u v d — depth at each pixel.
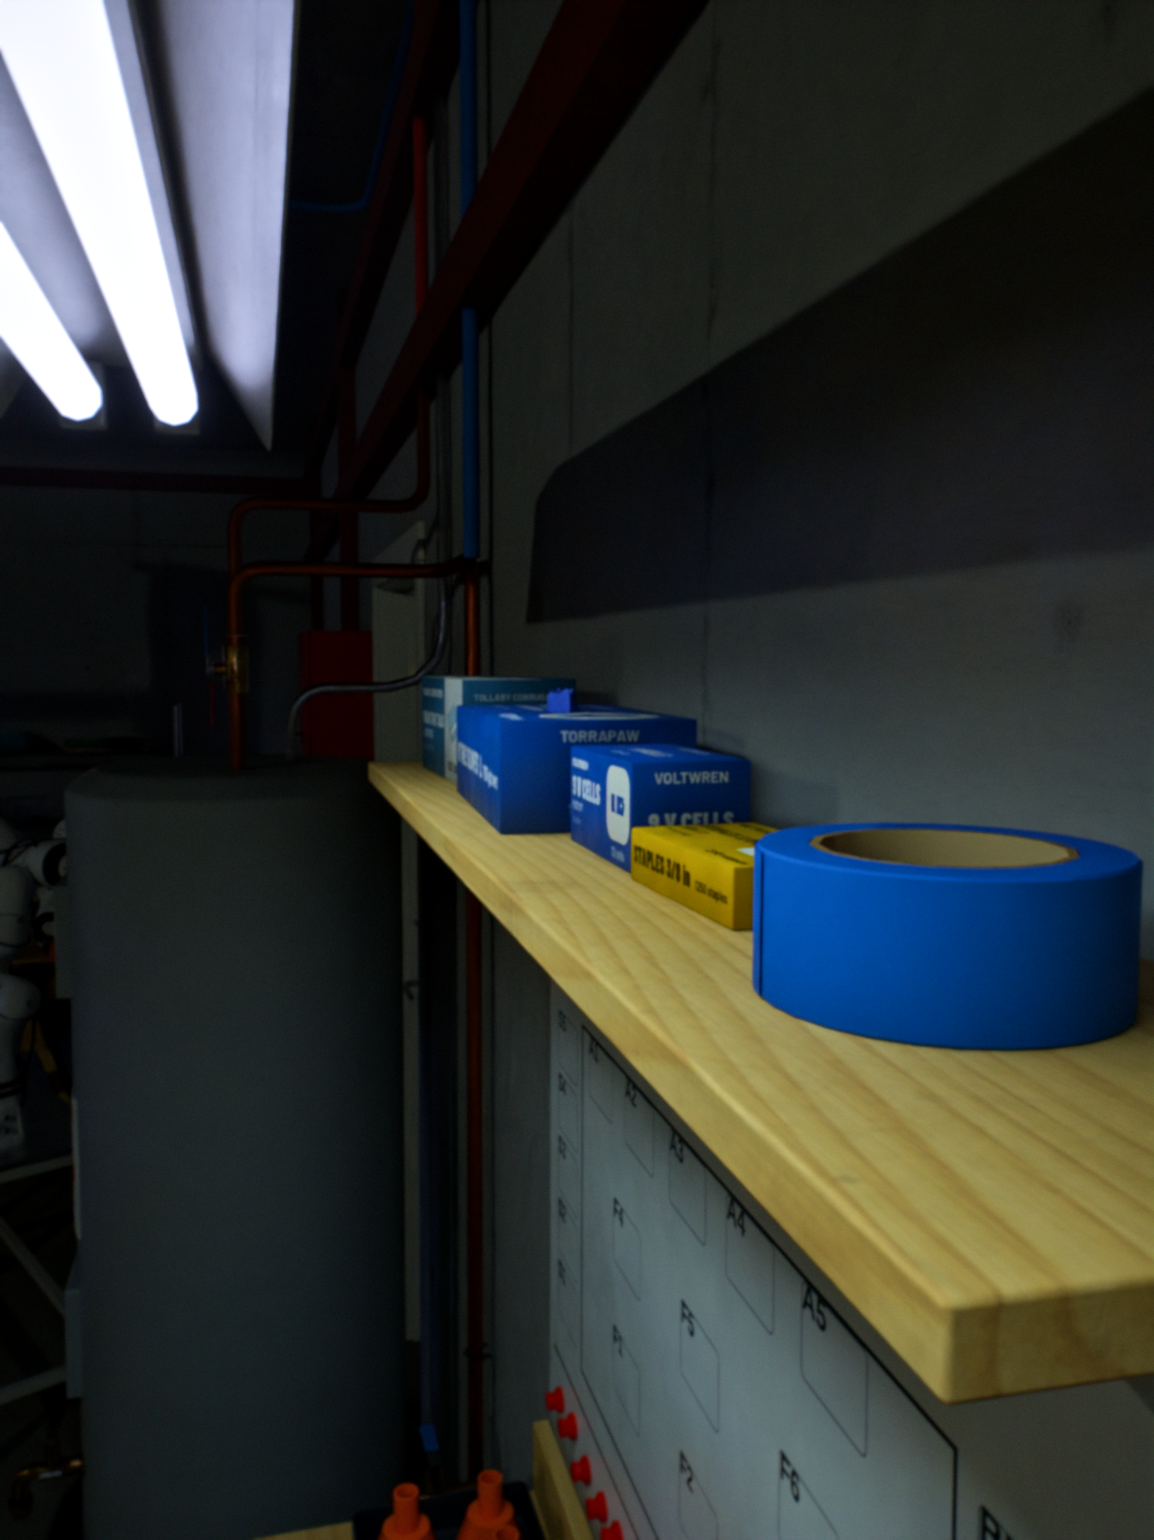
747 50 0.783
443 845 0.761
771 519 0.758
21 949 2.893
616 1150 1.040
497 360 1.590
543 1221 1.426
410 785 1.037
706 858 0.508
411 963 3.253
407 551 2.447
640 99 0.996
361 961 1.824
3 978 2.837
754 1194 0.286
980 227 0.538
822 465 0.689
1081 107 0.473
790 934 0.368
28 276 0.636
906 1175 0.257
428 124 2.033
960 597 0.557
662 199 0.948
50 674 6.449
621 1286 1.034
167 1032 1.718
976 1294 0.210
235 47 0.387
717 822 0.619
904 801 0.608
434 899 2.267
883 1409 0.598
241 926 1.709
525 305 1.423
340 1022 1.798
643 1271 0.972
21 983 2.823
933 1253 0.224
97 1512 1.856
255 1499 1.785
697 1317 0.852
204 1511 1.775
